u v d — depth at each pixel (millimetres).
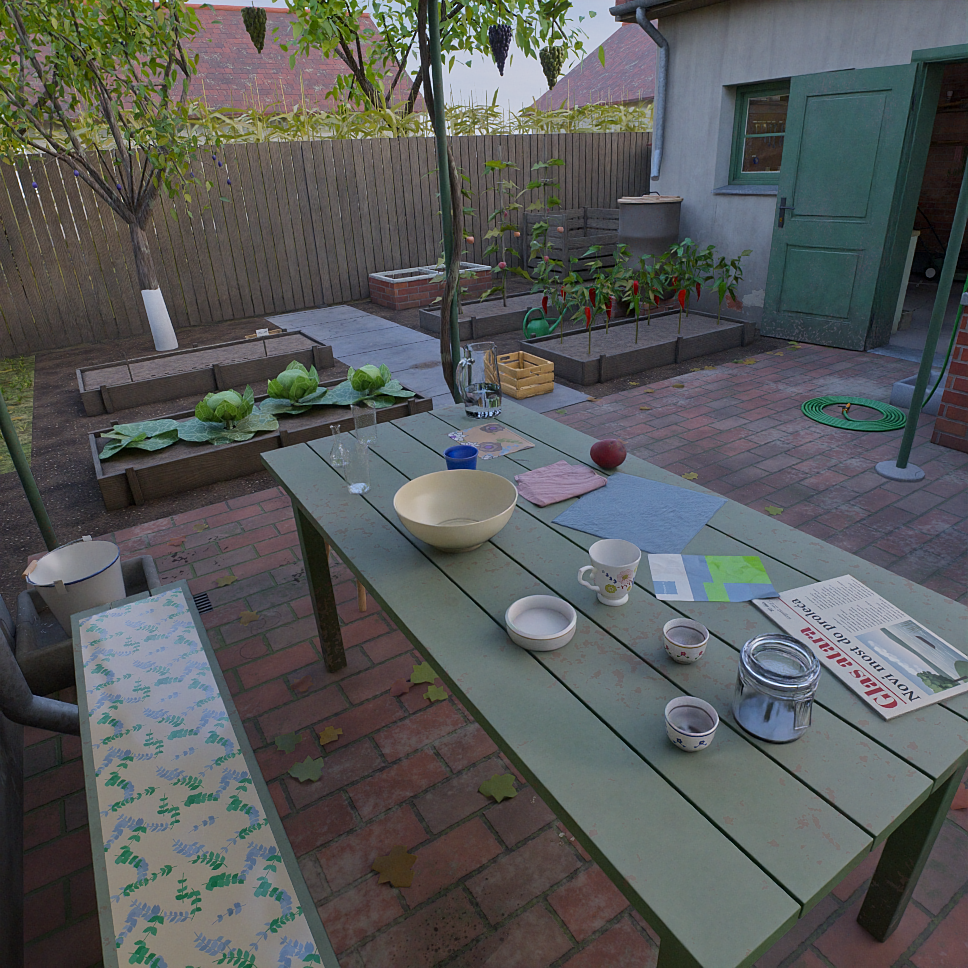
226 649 2228
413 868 1494
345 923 1387
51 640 2231
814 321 5275
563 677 981
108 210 6297
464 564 1272
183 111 4142
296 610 2412
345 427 3745
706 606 1117
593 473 1578
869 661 967
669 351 4961
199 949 937
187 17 4146
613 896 1414
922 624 1044
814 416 3870
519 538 1350
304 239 7409
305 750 1821
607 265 8650
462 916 1391
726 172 5911
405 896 1436
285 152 6964
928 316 6089
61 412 4685
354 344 6066
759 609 1099
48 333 6389
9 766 1676
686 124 5940
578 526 1378
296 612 2401
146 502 3285
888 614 1062
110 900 1007
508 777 1709
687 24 5634
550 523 1399
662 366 4975
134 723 1347
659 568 1226
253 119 8739
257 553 2789
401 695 1998
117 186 5008
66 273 6296
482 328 6044
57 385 5344
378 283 7641
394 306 7438
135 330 6798
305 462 1755
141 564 2491
